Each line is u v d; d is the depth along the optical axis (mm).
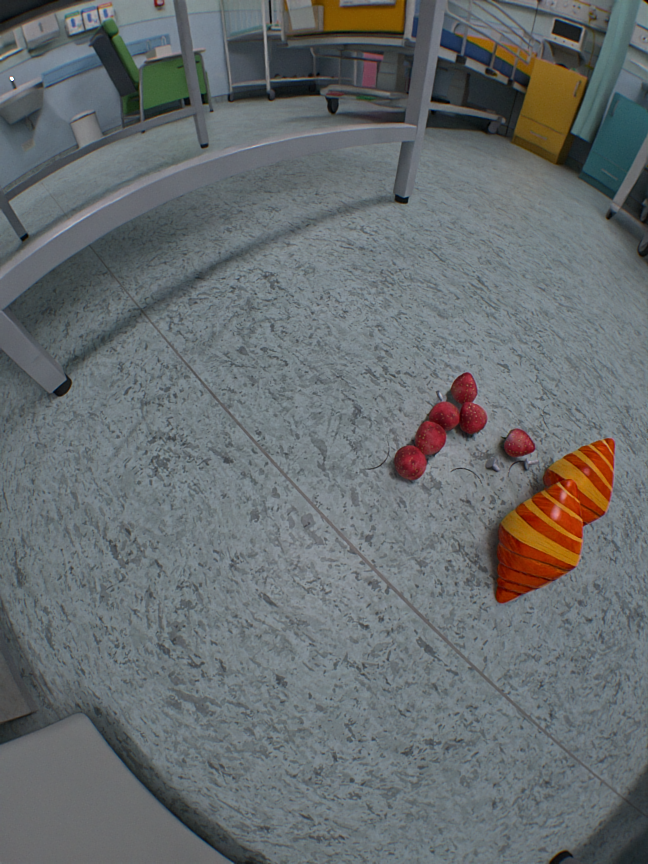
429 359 419
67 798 92
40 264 250
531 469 349
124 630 275
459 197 697
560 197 881
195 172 305
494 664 256
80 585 292
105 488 343
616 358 442
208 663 266
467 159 947
